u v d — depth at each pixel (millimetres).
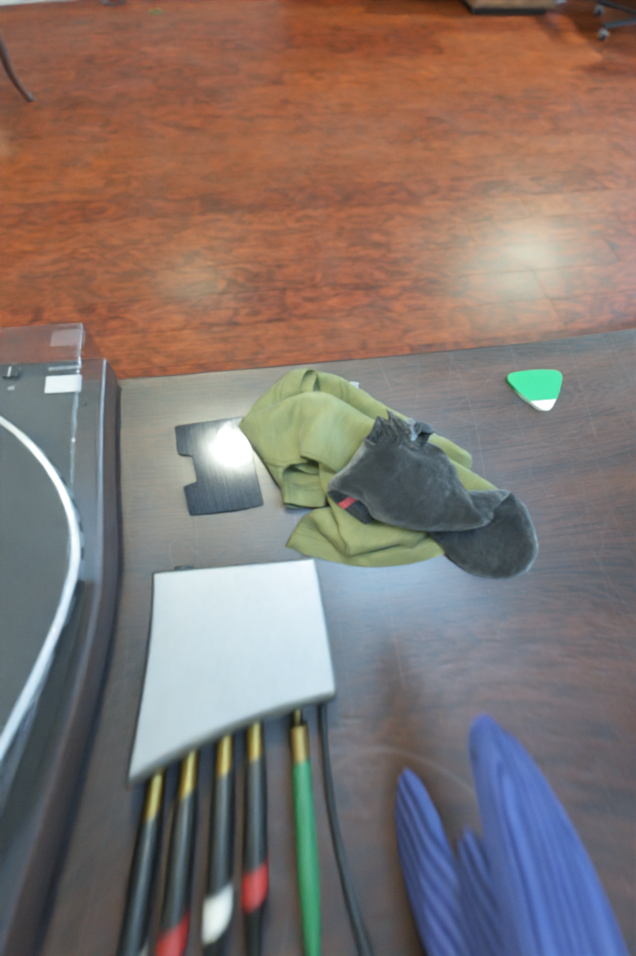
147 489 436
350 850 333
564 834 254
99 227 1612
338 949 326
